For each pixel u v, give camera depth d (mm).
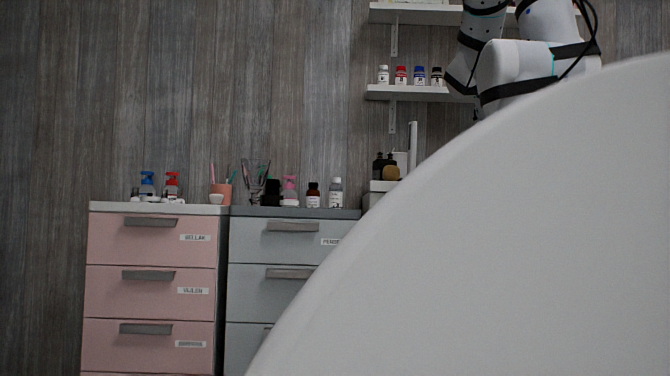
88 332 1533
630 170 151
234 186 2006
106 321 1535
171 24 2033
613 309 139
